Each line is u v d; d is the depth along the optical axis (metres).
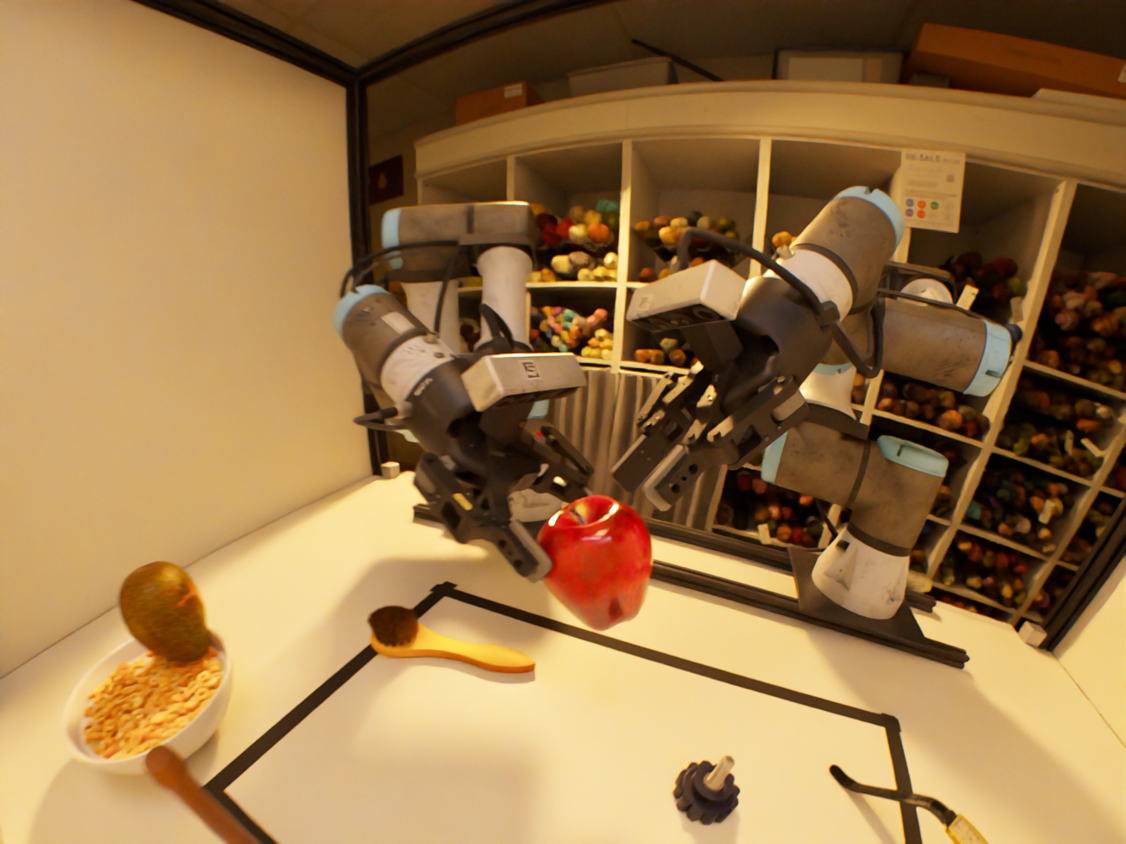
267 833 0.236
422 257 0.387
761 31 0.825
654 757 0.297
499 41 1.125
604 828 0.250
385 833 0.246
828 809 0.237
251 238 0.454
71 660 0.357
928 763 0.249
